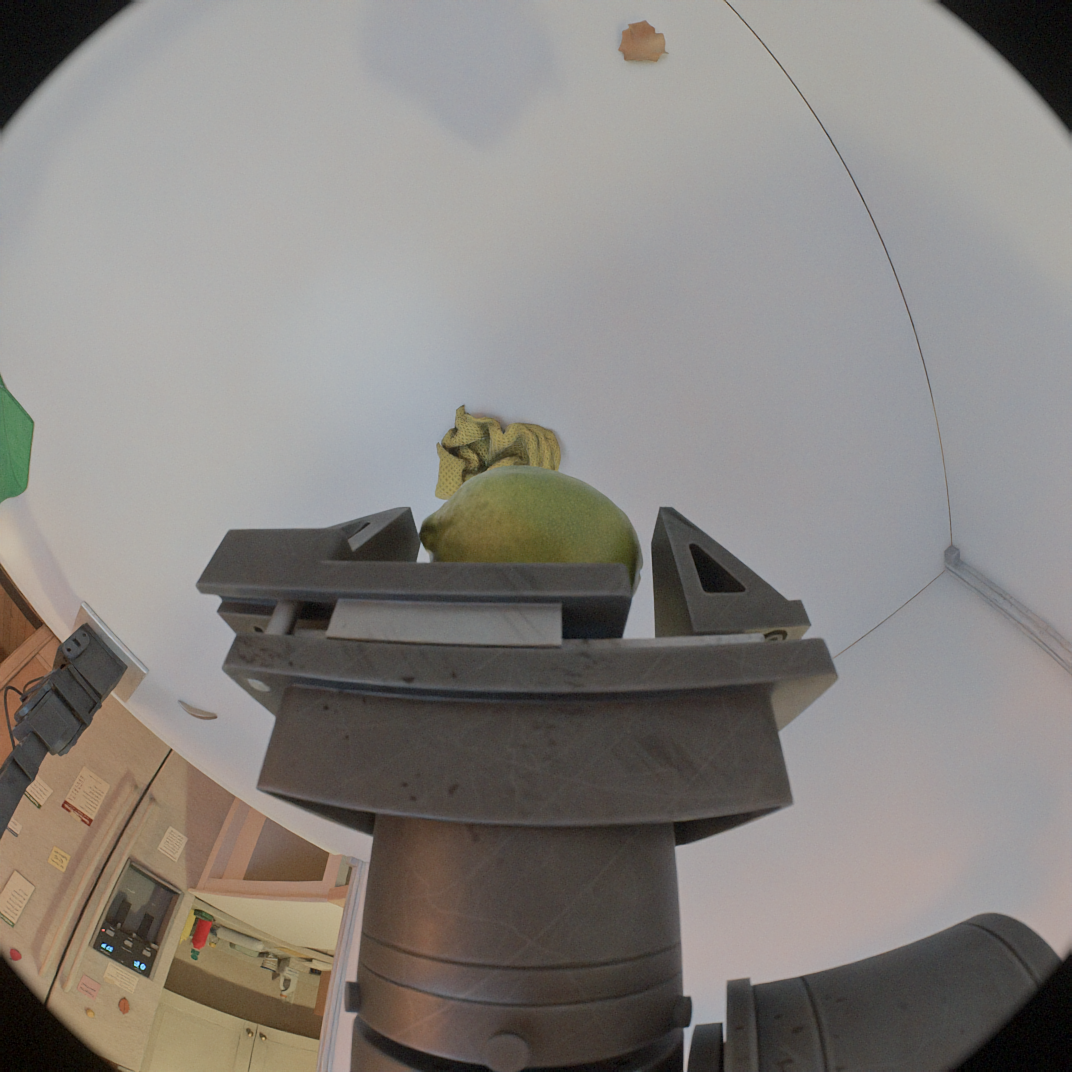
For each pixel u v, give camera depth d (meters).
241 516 0.370
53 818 0.740
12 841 0.531
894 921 0.215
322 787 0.051
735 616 0.095
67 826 0.774
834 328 0.313
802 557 0.419
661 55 0.204
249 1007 1.153
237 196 0.240
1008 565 0.319
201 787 1.417
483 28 0.191
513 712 0.060
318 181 0.247
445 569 0.074
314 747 0.055
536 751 0.056
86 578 0.391
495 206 0.270
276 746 0.055
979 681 0.318
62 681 0.340
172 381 0.306
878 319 0.307
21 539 0.357
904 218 0.226
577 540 0.111
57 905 0.538
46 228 0.197
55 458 0.318
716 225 0.278
